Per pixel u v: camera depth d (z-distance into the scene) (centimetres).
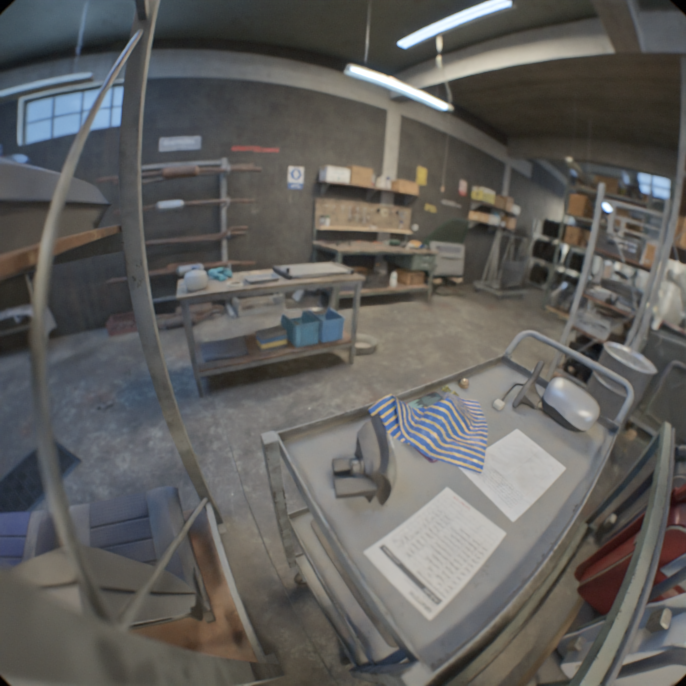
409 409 65.5
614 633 18.7
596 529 95.3
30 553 41.7
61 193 17.3
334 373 239.9
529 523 38.4
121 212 49.0
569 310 458.2
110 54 141.9
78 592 15.0
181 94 213.6
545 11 100.3
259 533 109.8
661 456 54.5
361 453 47.8
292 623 73.8
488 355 289.3
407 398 72.3
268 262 371.5
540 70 158.5
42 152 156.2
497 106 346.9
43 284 15.4
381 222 423.6
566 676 39.3
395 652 38.7
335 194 372.6
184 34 167.6
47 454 12.7
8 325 203.1
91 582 11.1
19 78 92.6
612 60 93.7
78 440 132.8
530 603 71.2
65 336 257.6
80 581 10.6
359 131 341.0
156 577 22.3
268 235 354.5
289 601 82.3
